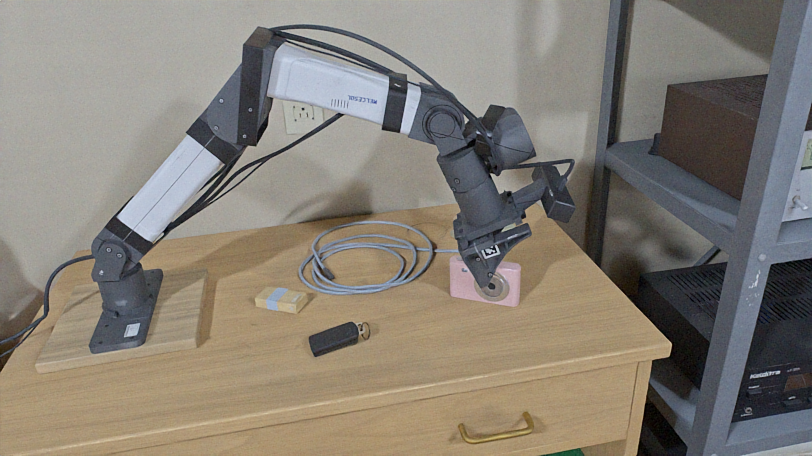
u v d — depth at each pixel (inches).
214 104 28.40
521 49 44.72
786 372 39.49
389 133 45.59
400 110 29.18
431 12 42.36
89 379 31.08
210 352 32.59
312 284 38.30
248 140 29.21
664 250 55.34
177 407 28.91
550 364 30.44
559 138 48.44
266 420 28.51
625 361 31.27
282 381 30.21
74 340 33.01
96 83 40.26
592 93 47.31
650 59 47.00
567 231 52.43
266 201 46.07
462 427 31.40
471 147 30.62
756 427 40.88
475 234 32.29
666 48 46.85
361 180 46.79
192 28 39.92
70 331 33.79
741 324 35.04
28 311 46.26
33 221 43.39
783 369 39.32
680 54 47.29
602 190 50.38
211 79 41.52
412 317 34.56
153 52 40.10
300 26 28.17
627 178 44.64
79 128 41.27
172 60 40.53
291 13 40.67
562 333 32.56
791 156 30.58
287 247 42.94
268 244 43.49
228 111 28.56
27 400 29.88
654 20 45.70
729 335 35.41
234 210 45.89
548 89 46.47
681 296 46.70
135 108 41.40
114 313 33.97
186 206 45.05
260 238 44.41
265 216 46.57
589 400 32.73
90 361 31.86
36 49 38.73
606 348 31.26
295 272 39.75
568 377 31.71
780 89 29.34
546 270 38.43
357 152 45.76
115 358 32.09
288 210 46.72
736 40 47.68
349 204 47.47
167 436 27.83
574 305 34.83
